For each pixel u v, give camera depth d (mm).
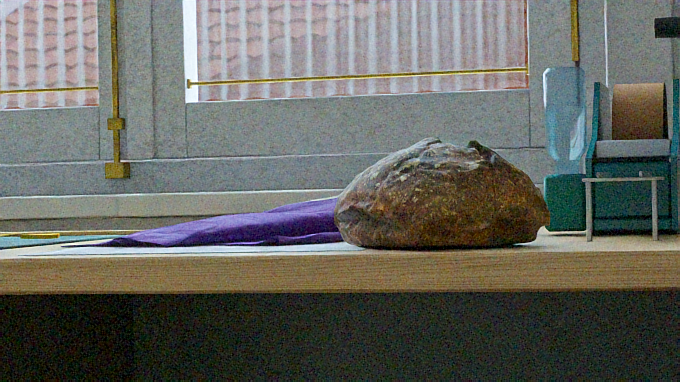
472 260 1135
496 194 1204
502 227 1212
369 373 1797
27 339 1593
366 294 1797
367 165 1999
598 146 1461
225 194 1892
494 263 1131
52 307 1653
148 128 2060
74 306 1708
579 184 1441
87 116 2095
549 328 1741
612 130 1537
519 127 1940
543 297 1743
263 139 2029
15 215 1966
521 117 1940
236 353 1839
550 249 1162
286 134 2021
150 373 1869
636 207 1420
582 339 1732
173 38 2061
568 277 1117
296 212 1509
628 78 1777
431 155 1229
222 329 1844
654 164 1415
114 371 1814
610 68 1782
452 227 1188
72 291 1220
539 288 1123
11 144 2125
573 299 1734
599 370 1727
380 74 1998
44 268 1225
